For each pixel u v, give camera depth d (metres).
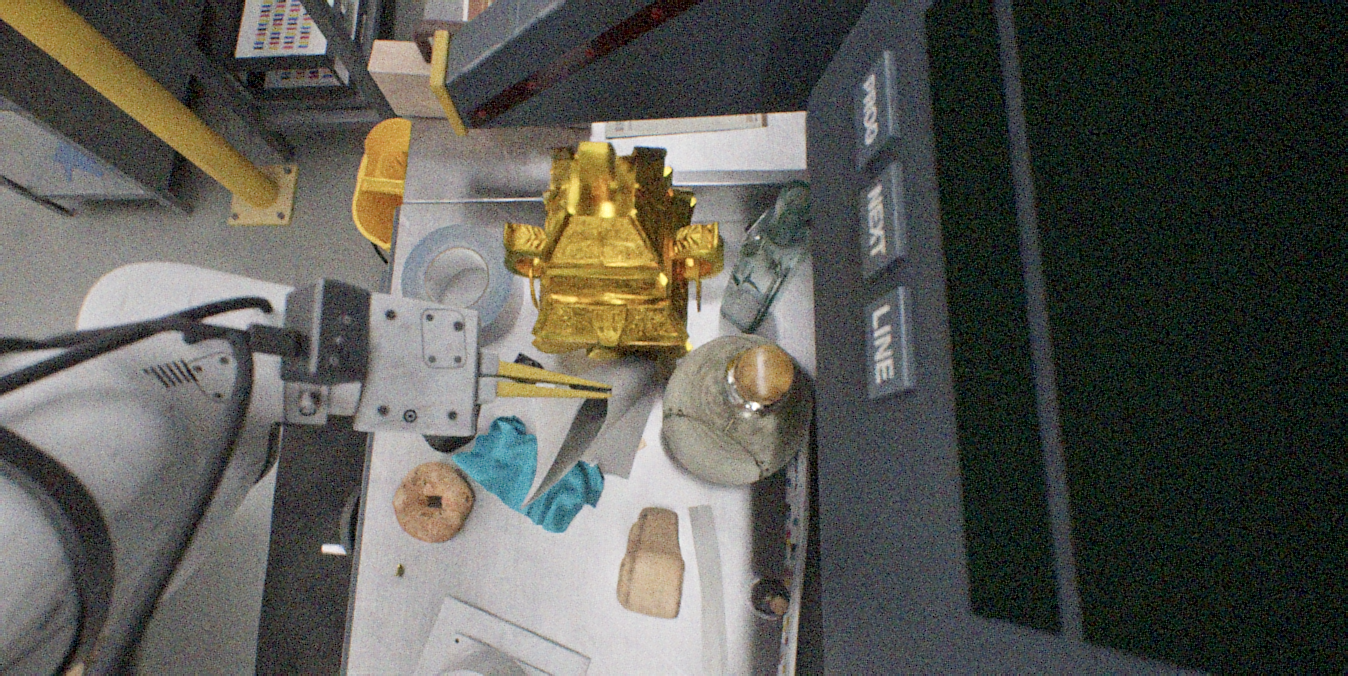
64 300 1.757
